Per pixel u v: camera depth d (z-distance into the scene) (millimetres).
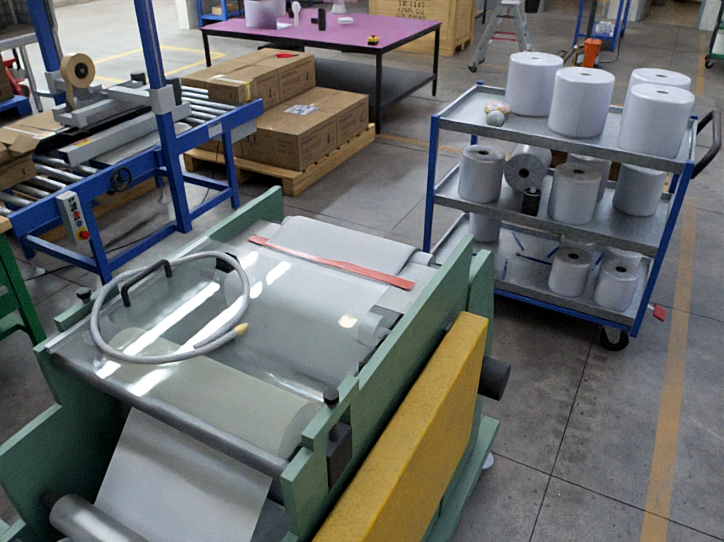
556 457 2107
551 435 2184
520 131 2257
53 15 4746
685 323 2744
